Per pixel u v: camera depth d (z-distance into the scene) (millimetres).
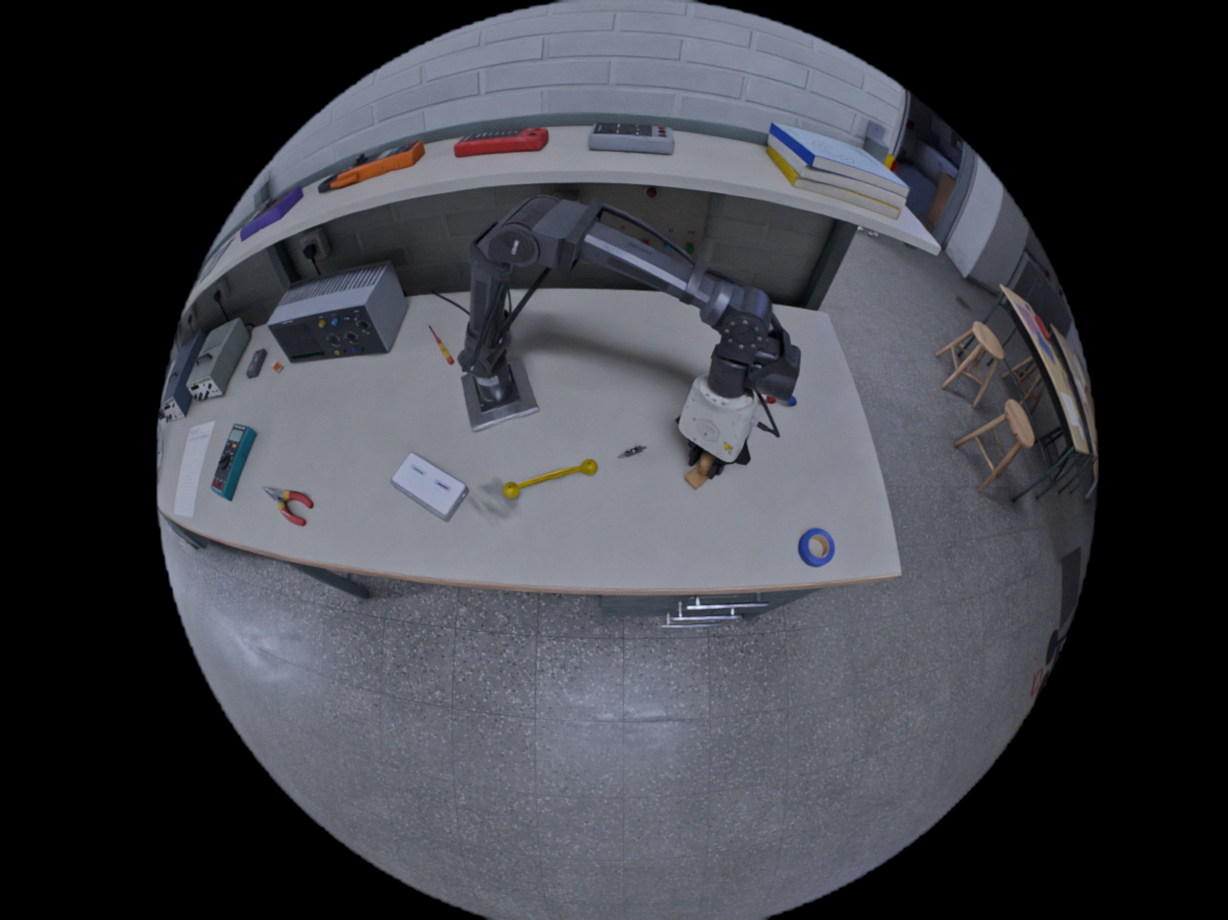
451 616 1389
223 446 703
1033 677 1210
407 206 748
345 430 747
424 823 983
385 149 546
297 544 630
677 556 682
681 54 460
